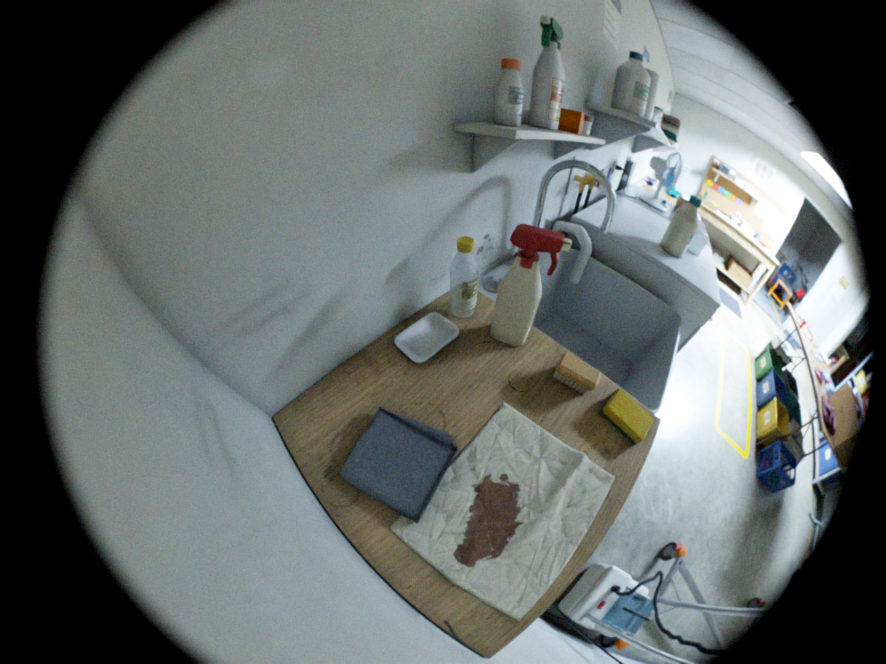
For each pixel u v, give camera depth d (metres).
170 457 0.103
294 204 0.253
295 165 0.221
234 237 0.216
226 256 0.220
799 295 1.671
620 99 0.453
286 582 0.117
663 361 0.581
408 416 0.432
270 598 0.086
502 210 0.595
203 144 0.119
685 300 0.643
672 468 1.049
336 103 0.197
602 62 0.403
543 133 0.314
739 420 1.146
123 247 0.097
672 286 0.661
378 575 0.261
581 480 0.351
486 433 0.412
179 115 0.073
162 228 0.132
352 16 0.106
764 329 1.817
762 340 1.687
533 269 0.385
